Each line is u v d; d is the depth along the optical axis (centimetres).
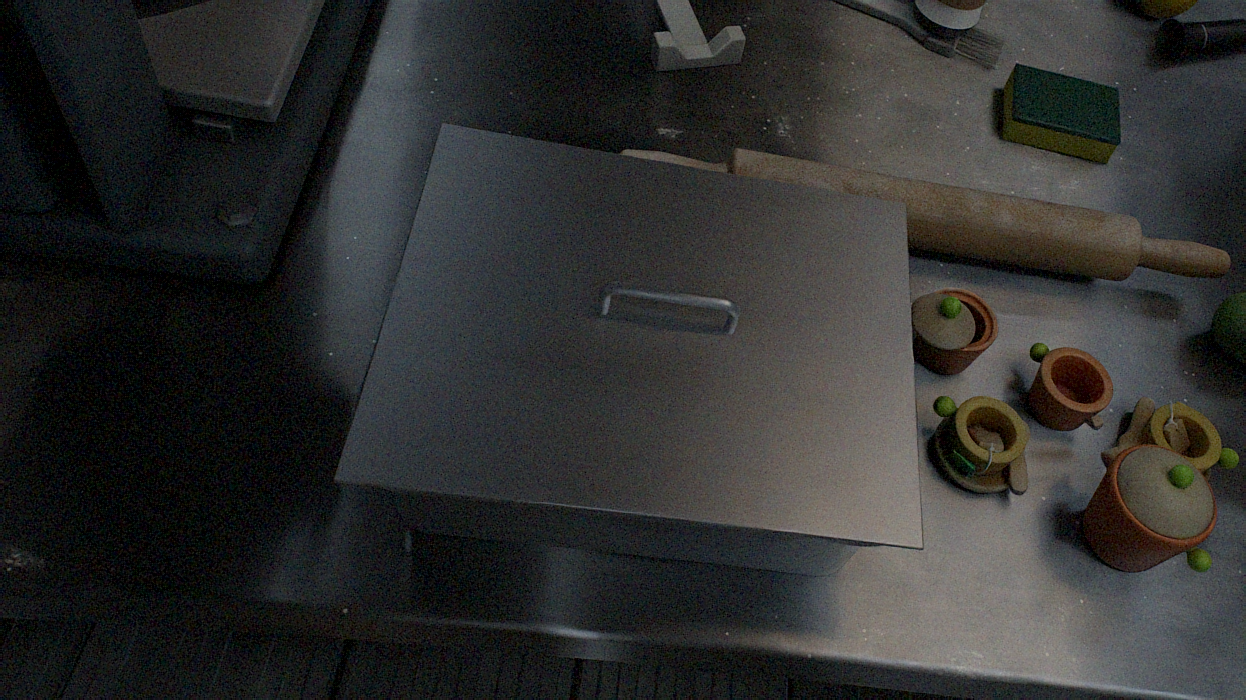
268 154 78.4
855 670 71.7
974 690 73.9
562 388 65.8
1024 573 76.9
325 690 123.7
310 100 82.2
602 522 66.8
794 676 72.9
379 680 150.0
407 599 67.3
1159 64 113.6
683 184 77.0
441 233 70.4
